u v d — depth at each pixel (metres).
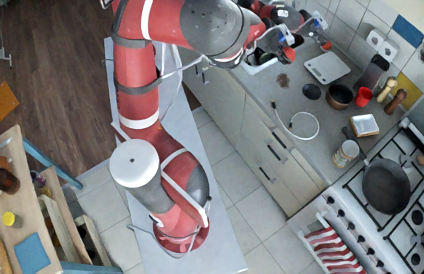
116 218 1.773
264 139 1.416
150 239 0.910
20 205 0.955
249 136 1.581
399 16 0.918
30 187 0.999
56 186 1.414
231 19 0.400
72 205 1.808
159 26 0.417
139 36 0.446
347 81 1.223
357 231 0.971
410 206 0.940
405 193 0.905
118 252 1.652
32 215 0.937
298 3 1.291
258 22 0.816
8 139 1.100
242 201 1.840
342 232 1.084
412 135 1.096
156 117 0.660
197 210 0.421
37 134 2.114
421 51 0.905
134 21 0.419
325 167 1.004
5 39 2.860
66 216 1.327
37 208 0.956
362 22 1.113
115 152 0.416
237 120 1.620
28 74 2.492
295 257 1.634
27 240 0.877
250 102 1.339
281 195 1.602
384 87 1.092
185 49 1.778
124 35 0.444
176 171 0.641
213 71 1.552
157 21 0.411
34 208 0.953
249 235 1.720
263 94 1.180
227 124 1.818
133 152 0.414
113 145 2.061
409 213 0.926
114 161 0.407
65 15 2.999
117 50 0.474
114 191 1.873
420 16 0.594
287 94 1.180
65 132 2.123
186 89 2.328
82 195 1.850
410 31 0.907
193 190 0.643
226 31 0.404
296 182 1.329
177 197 0.448
